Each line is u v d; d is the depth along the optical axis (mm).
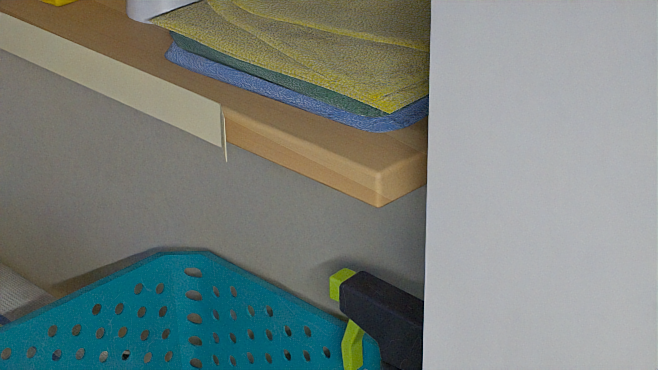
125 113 1185
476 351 581
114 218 1257
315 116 705
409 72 684
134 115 1176
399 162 659
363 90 669
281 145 691
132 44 796
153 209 1205
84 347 1060
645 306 507
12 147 1347
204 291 1107
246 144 711
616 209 501
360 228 1015
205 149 1120
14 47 841
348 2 769
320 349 1024
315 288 1079
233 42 730
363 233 1015
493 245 552
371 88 670
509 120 523
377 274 1020
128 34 811
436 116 550
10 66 1296
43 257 1379
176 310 1120
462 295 575
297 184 1050
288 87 703
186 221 1175
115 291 1069
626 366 524
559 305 537
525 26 502
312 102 705
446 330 590
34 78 1272
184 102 735
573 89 496
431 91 547
